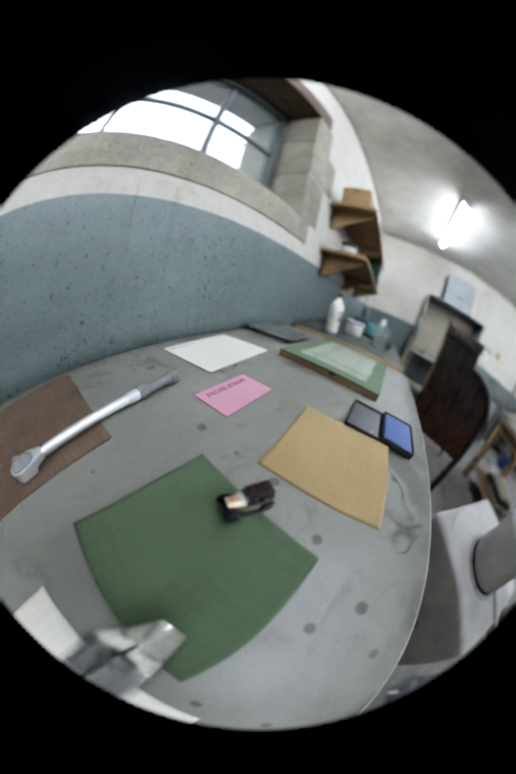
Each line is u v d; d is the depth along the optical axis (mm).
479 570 94
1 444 107
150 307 424
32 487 104
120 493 153
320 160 460
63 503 115
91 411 228
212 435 251
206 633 72
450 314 2265
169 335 519
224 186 338
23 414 168
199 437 243
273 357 534
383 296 3099
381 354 999
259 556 136
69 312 253
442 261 1979
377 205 1543
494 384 2057
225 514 149
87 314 293
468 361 754
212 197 346
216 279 548
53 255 152
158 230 313
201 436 245
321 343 716
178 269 426
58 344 260
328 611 95
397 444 277
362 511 185
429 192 659
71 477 142
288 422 304
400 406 446
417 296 2664
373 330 1633
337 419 336
